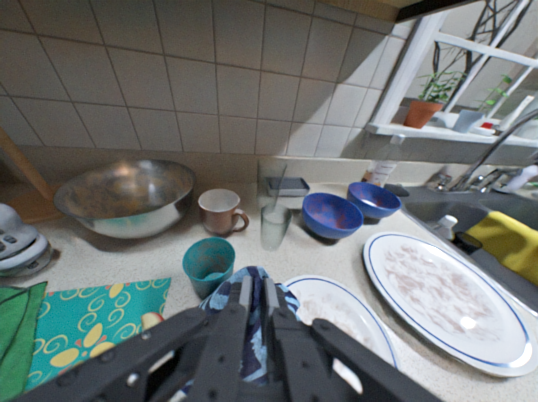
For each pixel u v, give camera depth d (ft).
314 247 1.302
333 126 1.797
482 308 1.020
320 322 0.247
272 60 1.345
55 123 1.322
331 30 1.303
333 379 0.233
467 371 0.800
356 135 1.918
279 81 1.444
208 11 1.118
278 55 1.333
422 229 1.652
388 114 1.794
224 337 0.185
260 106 1.536
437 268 1.235
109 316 0.797
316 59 1.399
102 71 1.194
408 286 1.086
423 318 0.896
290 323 0.244
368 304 0.999
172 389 0.199
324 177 2.143
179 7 1.083
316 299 0.967
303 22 1.243
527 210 2.536
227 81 1.372
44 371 0.639
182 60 1.241
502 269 1.963
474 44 1.725
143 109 1.379
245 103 1.497
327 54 1.392
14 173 1.430
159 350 0.179
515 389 0.769
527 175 2.661
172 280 0.975
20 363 0.632
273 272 1.092
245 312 0.256
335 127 1.807
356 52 1.424
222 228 1.177
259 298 0.356
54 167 1.465
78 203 1.047
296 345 0.186
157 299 0.878
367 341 0.823
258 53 1.302
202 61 1.269
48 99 1.231
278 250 1.238
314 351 0.181
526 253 1.797
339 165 2.070
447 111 2.155
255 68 1.358
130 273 0.978
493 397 0.738
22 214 1.170
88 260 1.010
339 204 1.538
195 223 1.355
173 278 0.985
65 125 1.342
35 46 1.066
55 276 0.917
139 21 1.086
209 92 1.394
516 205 2.587
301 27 1.258
